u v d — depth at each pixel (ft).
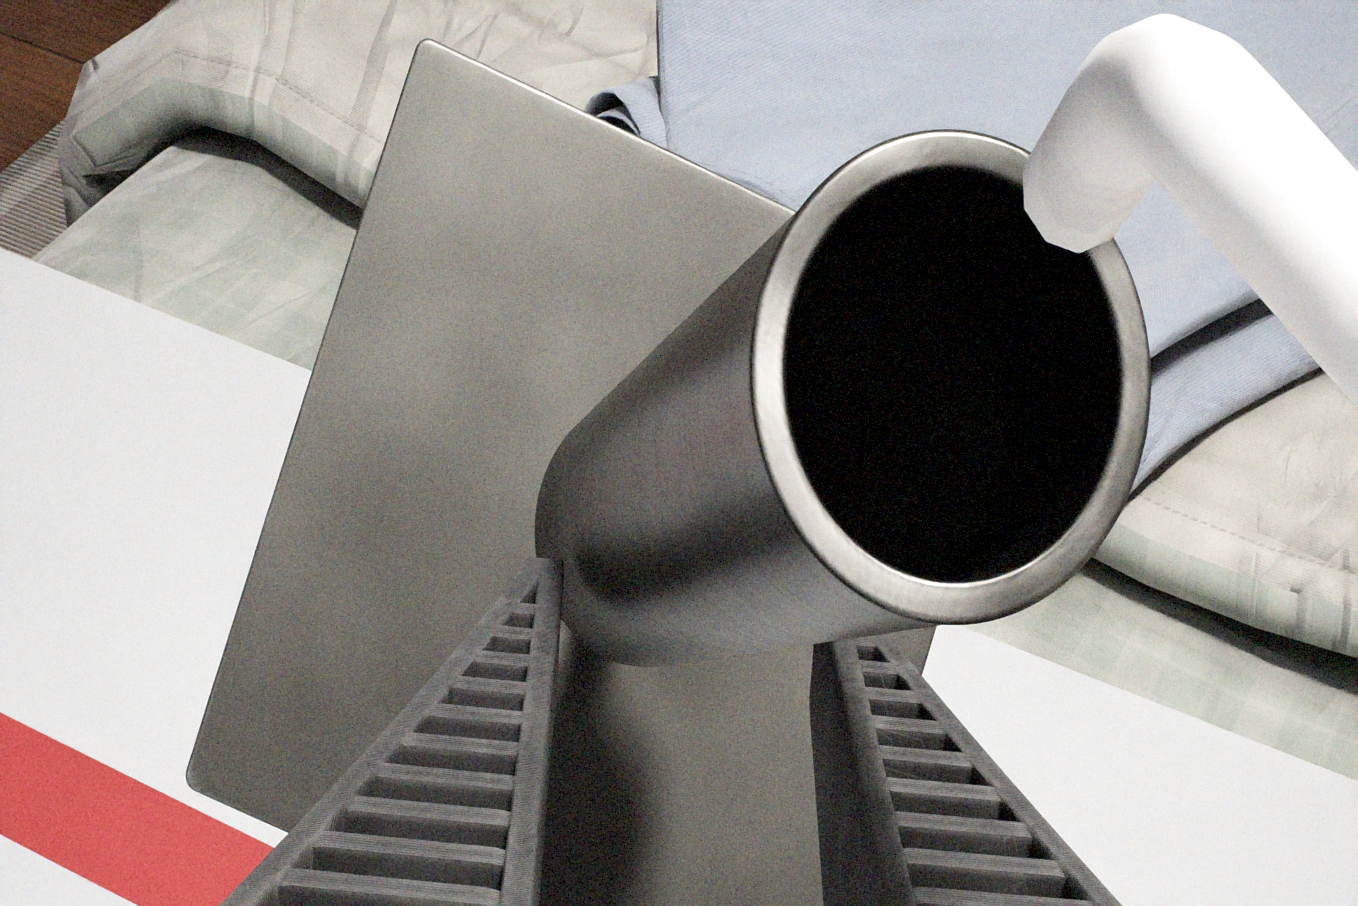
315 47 4.603
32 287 3.489
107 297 3.486
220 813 2.831
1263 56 4.419
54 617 3.032
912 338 0.738
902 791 0.833
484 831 0.776
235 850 2.794
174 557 3.124
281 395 3.364
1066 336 0.678
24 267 3.520
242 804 1.238
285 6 4.669
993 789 0.840
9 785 2.833
